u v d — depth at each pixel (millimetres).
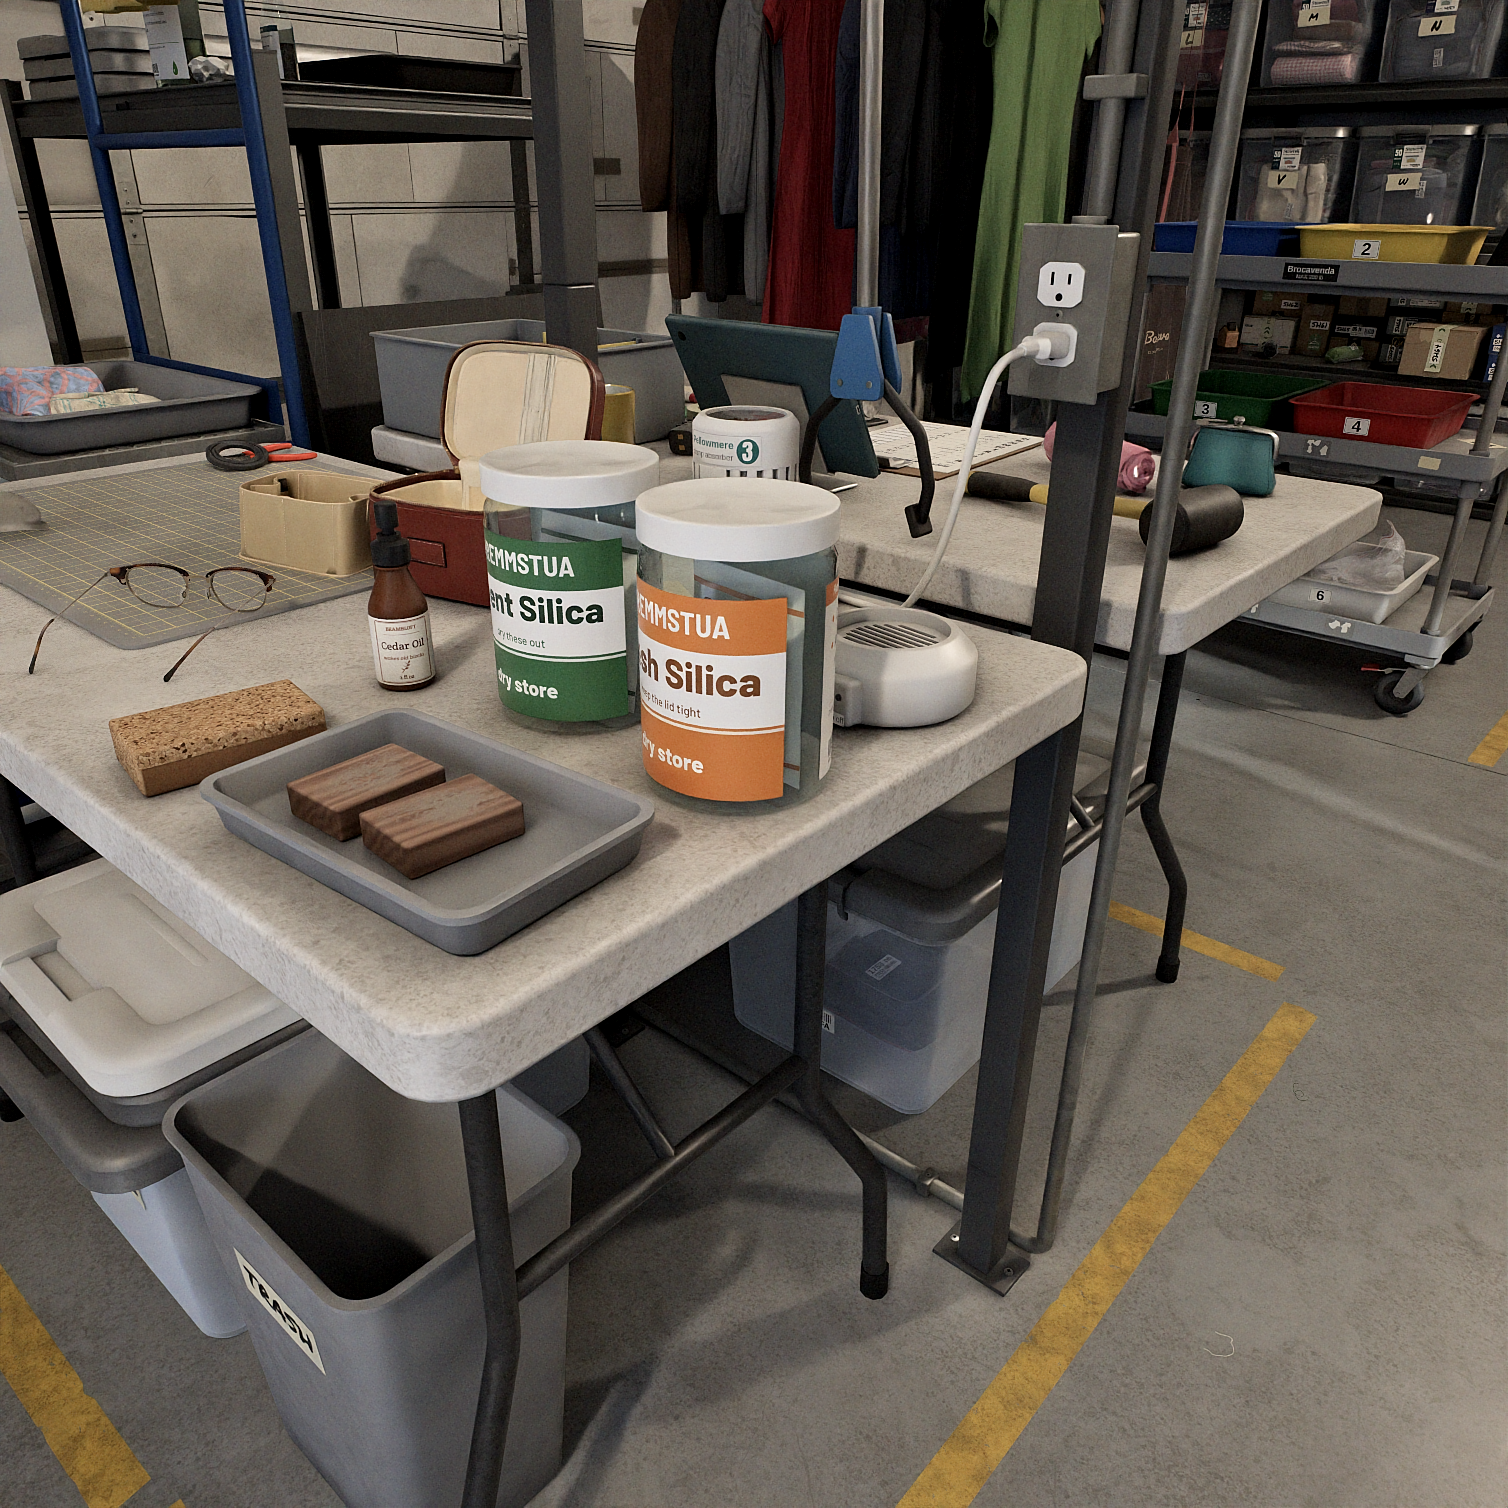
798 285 3330
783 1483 1073
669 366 1605
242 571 946
